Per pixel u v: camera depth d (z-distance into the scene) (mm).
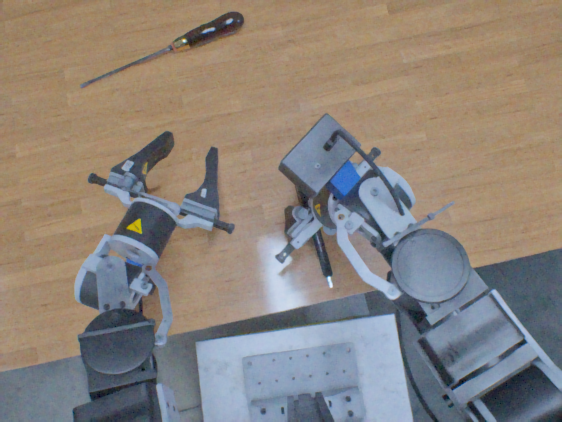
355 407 828
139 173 556
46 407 1299
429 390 1293
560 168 676
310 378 845
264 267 653
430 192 671
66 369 1320
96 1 744
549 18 727
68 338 636
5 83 717
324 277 649
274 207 670
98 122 701
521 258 1365
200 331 1336
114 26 734
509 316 381
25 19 740
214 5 739
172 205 526
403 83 707
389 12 732
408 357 1312
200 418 1288
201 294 646
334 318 1339
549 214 662
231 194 675
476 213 664
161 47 725
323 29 728
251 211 669
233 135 694
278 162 684
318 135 451
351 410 827
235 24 705
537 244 654
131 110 704
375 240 441
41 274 655
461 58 714
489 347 374
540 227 659
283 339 870
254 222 666
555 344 1313
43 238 666
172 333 636
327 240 659
